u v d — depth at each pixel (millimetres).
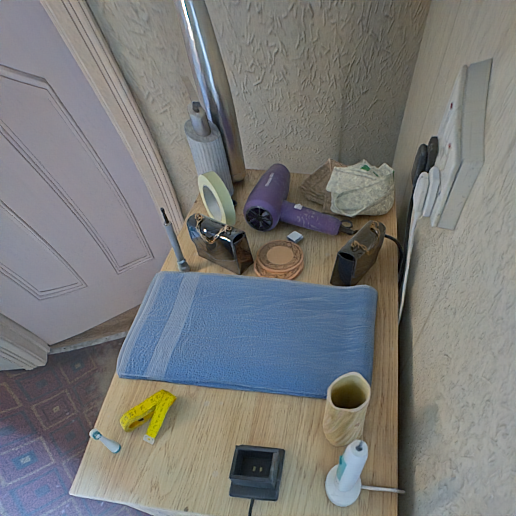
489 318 333
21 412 1401
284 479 511
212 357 572
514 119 341
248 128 965
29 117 1119
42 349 1510
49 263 1319
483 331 344
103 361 1528
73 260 1332
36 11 1058
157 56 866
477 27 534
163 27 850
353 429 487
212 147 688
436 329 506
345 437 505
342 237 750
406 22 957
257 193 683
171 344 582
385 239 754
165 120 920
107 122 1149
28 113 1116
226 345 586
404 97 1038
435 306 522
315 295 641
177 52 866
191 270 688
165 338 587
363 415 464
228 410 556
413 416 581
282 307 628
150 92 891
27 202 1191
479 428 333
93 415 1410
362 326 605
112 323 1624
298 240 723
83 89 1112
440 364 471
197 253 711
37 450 1332
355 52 942
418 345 600
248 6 858
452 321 440
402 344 734
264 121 963
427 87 776
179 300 625
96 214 1273
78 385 1468
